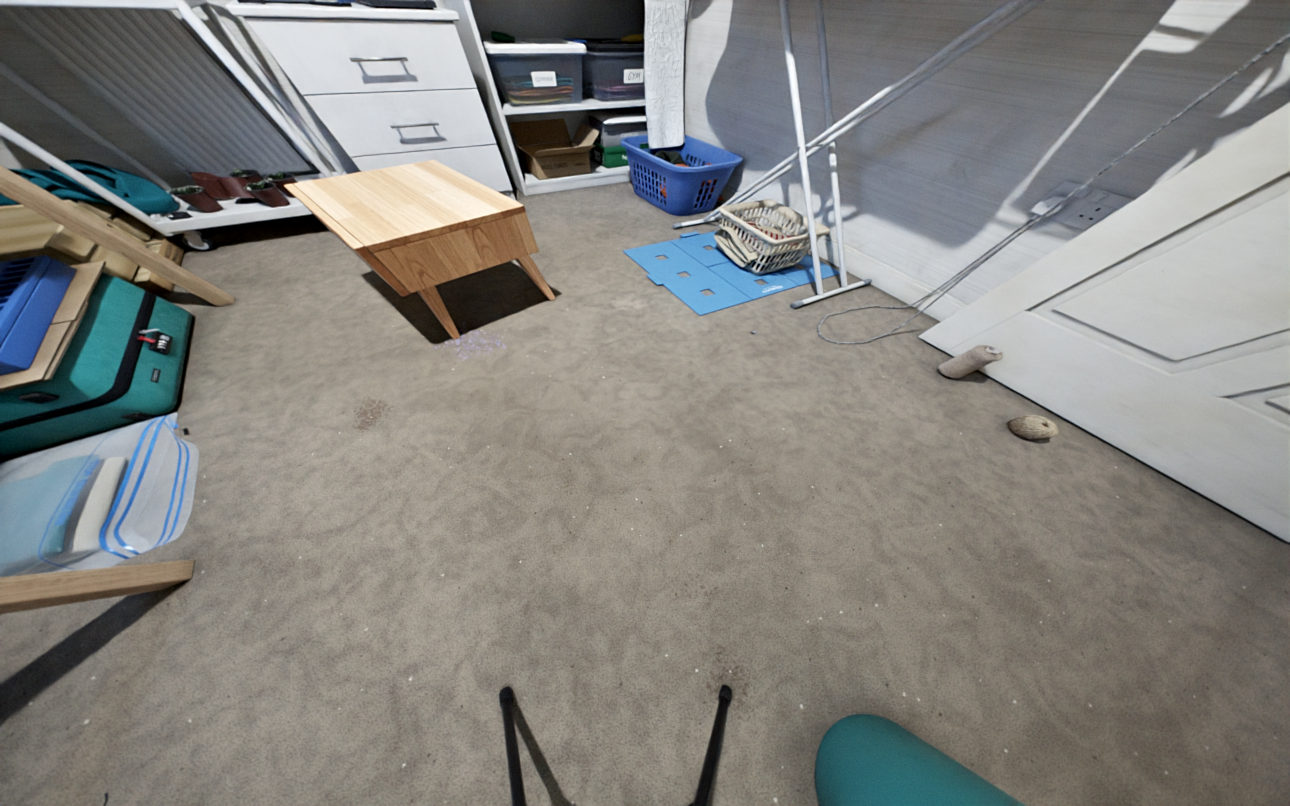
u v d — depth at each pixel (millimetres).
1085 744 479
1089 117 689
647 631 546
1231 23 537
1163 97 614
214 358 892
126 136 1152
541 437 772
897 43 866
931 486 728
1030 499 717
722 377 914
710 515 671
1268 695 522
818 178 1217
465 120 1236
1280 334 561
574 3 1317
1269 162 488
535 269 975
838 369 950
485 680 500
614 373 909
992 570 624
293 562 591
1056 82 700
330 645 520
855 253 1239
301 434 755
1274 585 625
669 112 1509
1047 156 759
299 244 1279
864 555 633
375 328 990
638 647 532
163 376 787
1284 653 557
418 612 551
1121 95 647
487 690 493
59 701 470
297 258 1216
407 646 522
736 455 760
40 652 502
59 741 446
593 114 1613
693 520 663
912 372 952
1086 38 647
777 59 1125
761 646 538
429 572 588
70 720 459
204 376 851
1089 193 732
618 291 1156
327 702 479
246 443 736
